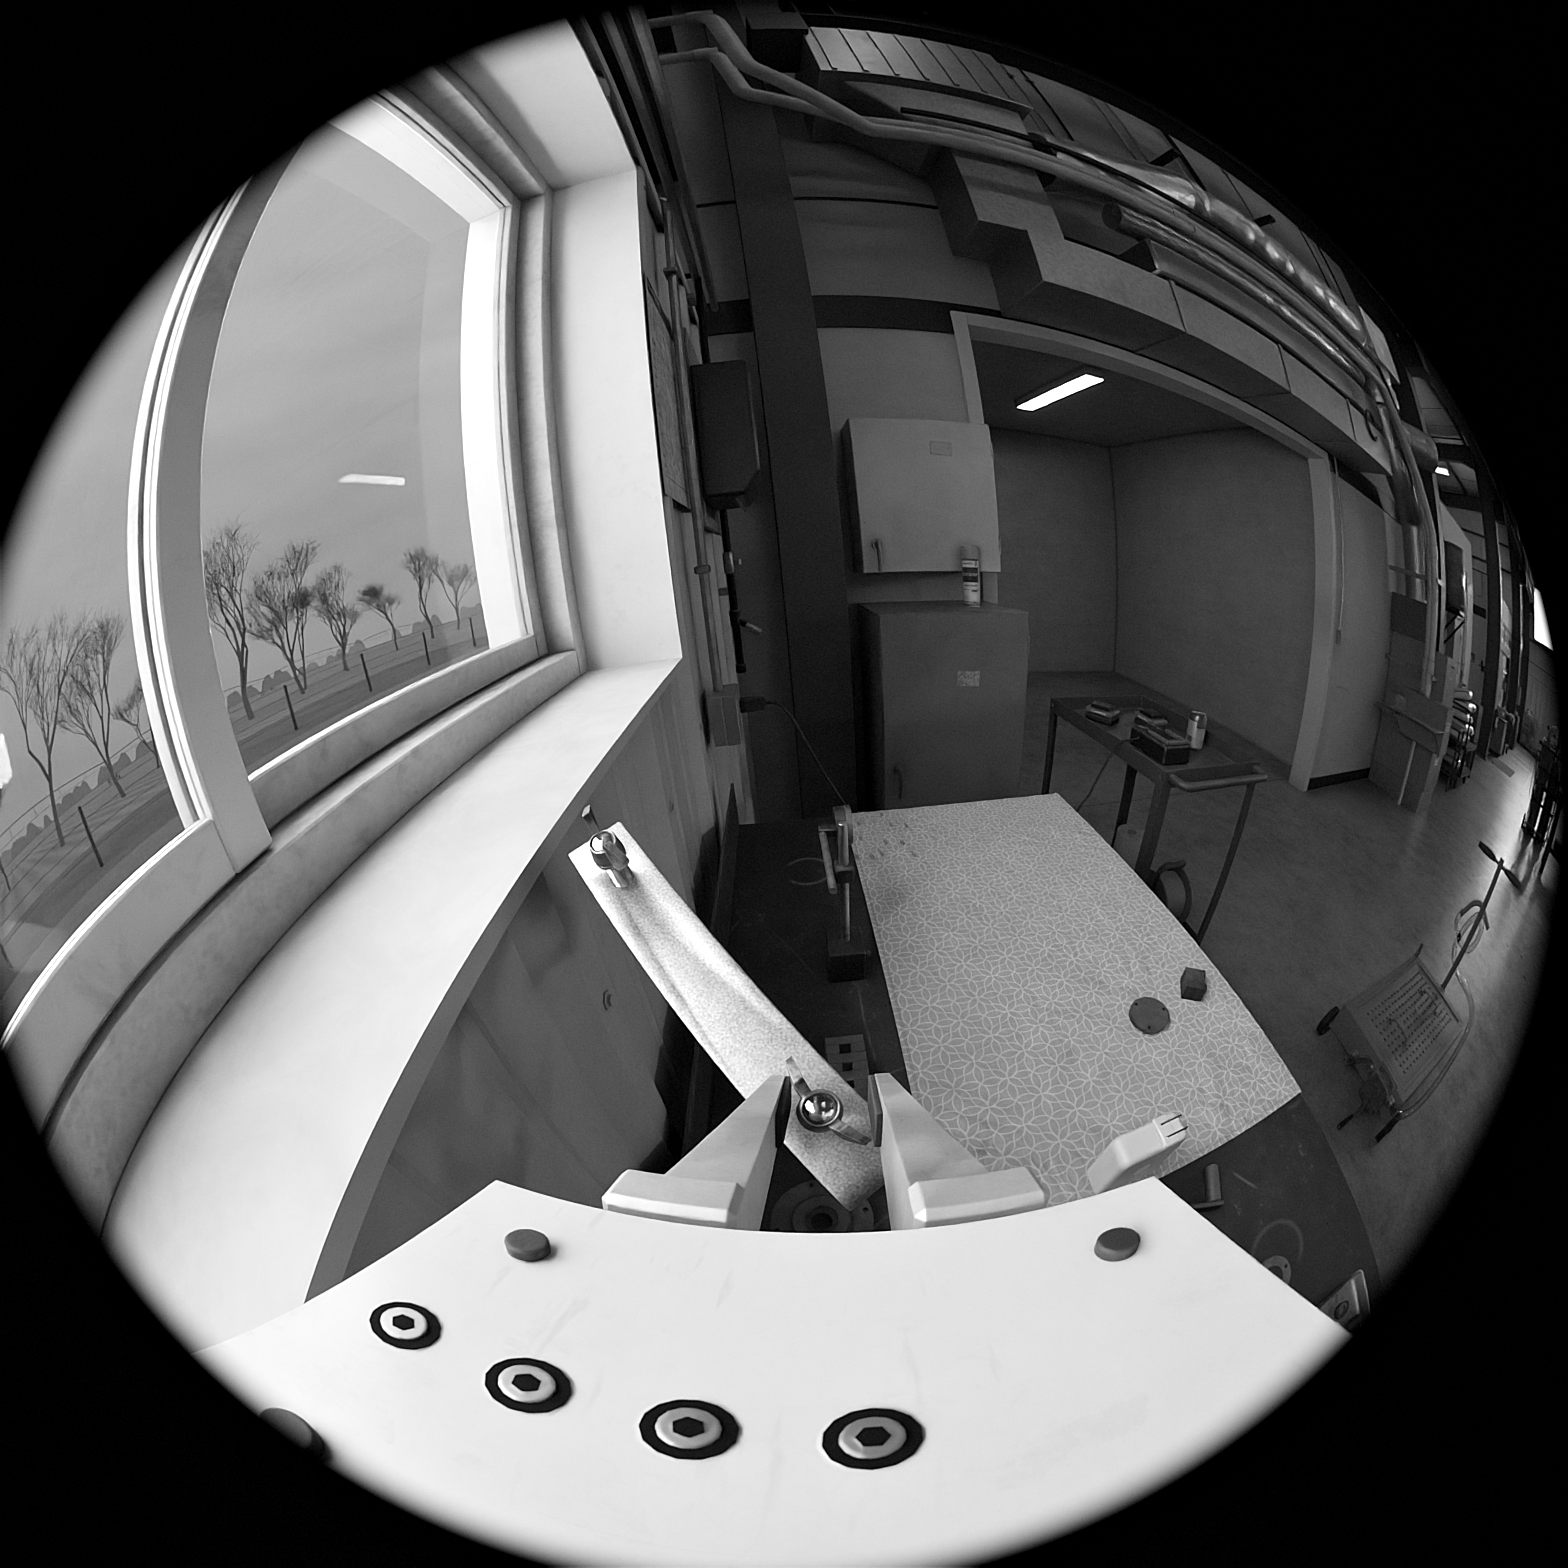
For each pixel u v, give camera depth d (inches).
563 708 21.47
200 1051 4.22
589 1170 11.23
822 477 62.41
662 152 14.62
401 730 14.64
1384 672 74.61
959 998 25.14
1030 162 22.56
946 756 73.22
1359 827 71.69
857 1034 24.14
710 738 45.04
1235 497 104.99
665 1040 21.22
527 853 10.20
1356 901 53.03
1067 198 36.19
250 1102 3.79
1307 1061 34.28
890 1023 24.48
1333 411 33.72
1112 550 191.99
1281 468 77.12
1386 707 74.03
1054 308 47.66
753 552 77.81
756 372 64.22
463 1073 7.51
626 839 9.26
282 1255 1.97
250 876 6.86
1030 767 128.50
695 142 36.60
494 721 18.40
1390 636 68.81
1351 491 53.01
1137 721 59.07
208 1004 4.92
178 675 5.06
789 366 54.98
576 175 12.85
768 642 84.19
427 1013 6.06
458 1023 7.78
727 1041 6.75
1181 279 33.12
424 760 13.84
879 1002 25.90
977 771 74.16
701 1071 19.56
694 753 34.64
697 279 37.52
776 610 81.90
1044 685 200.35
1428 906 38.45
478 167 7.80
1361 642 72.51
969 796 75.92
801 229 49.83
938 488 65.04
